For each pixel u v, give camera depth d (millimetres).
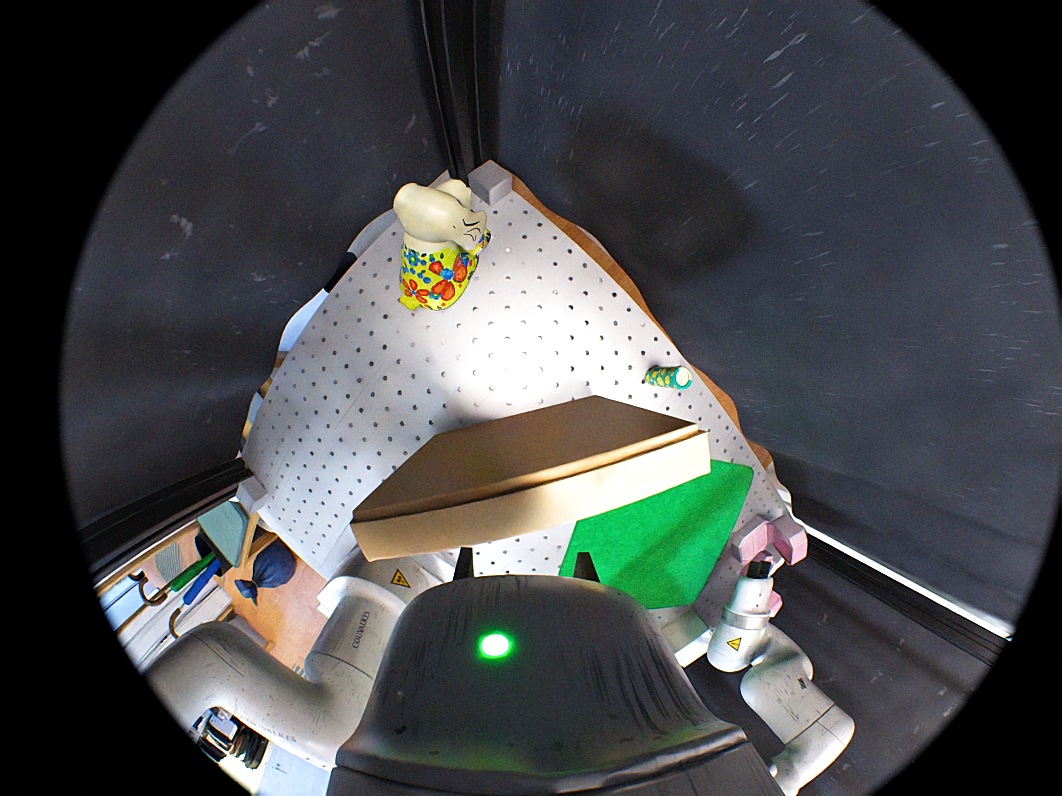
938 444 93
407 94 124
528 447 175
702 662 413
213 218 66
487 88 140
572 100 134
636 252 278
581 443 160
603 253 1053
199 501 134
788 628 333
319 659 111
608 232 288
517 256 303
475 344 305
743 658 233
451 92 123
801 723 87
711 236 183
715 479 385
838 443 215
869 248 79
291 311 242
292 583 896
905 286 70
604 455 136
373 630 178
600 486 133
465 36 76
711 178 138
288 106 55
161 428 85
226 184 60
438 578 305
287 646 875
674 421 158
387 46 63
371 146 152
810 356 172
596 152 179
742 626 260
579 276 319
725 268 193
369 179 193
